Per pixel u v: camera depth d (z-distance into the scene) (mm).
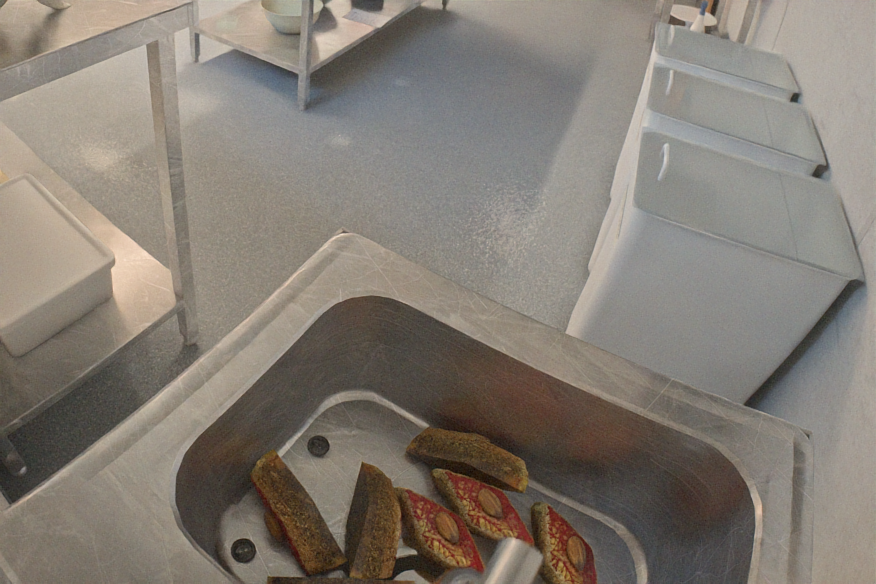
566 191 1650
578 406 273
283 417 339
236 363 309
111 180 1748
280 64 2206
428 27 3028
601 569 222
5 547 184
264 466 309
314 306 354
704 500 202
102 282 1030
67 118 2099
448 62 2607
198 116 2149
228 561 260
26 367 879
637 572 213
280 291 366
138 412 271
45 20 784
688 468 220
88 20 787
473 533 266
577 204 1582
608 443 259
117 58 2626
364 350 381
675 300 765
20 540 189
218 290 1324
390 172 1806
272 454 318
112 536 199
